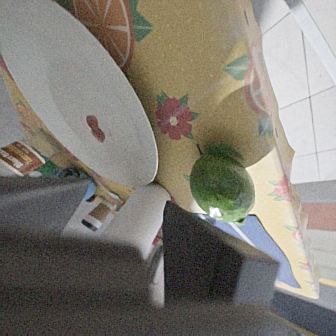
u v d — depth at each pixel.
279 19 0.461
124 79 0.095
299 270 0.218
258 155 0.111
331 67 0.409
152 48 0.091
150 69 0.101
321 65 0.490
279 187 0.124
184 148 0.142
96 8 0.089
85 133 0.201
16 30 0.112
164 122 0.130
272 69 0.551
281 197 0.131
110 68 0.096
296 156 0.745
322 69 0.495
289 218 0.146
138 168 0.197
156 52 0.091
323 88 0.526
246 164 0.122
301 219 0.184
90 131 0.191
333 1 0.398
